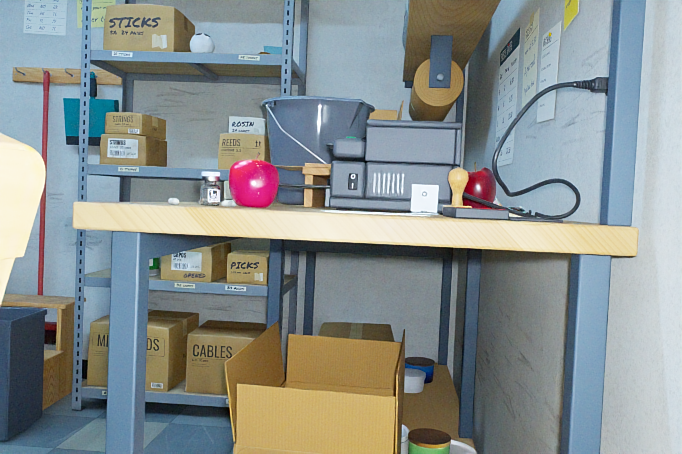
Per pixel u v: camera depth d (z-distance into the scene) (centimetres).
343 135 157.2
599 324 78.4
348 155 104.8
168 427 240.5
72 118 287.5
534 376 130.1
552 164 123.4
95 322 256.0
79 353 253.2
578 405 79.0
